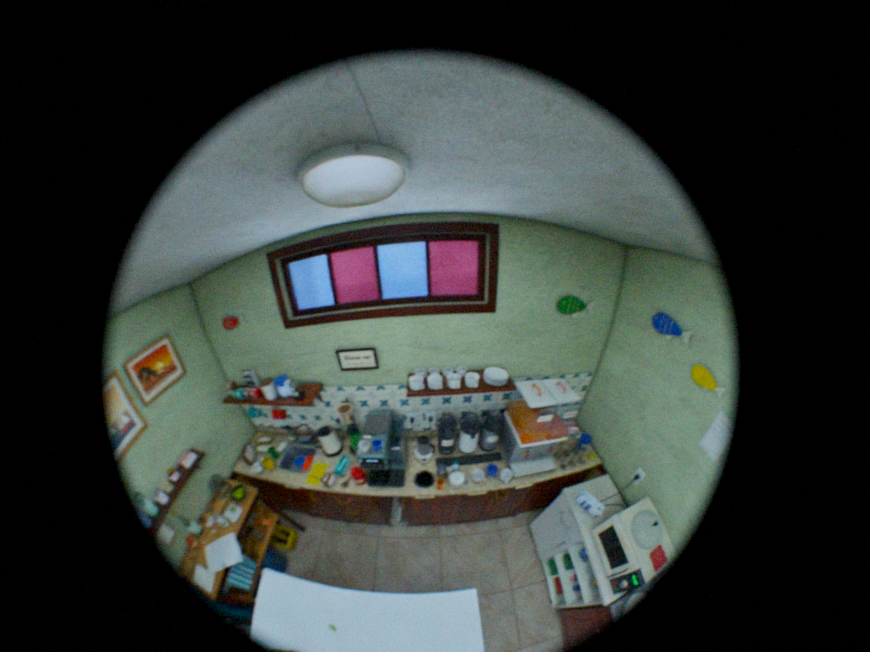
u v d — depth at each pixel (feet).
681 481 1.417
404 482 4.008
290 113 0.310
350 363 4.056
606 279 3.052
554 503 3.746
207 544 1.957
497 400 4.625
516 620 2.475
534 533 4.353
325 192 0.940
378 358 4.067
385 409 4.744
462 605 1.994
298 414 4.907
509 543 4.580
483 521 5.370
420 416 4.861
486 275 3.293
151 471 1.552
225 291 3.135
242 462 4.229
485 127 0.571
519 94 0.280
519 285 3.284
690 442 1.437
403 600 2.132
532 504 4.813
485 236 2.977
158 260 0.886
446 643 1.388
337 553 4.518
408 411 4.775
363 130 0.580
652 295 2.276
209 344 3.723
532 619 2.366
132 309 1.358
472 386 3.579
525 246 2.912
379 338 3.842
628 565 1.245
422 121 0.553
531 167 0.932
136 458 1.254
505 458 4.393
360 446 3.523
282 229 2.129
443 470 4.286
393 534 5.196
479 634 1.467
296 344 3.873
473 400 4.612
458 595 2.166
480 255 3.155
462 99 0.378
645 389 2.665
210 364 3.763
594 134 0.347
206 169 0.358
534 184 1.230
